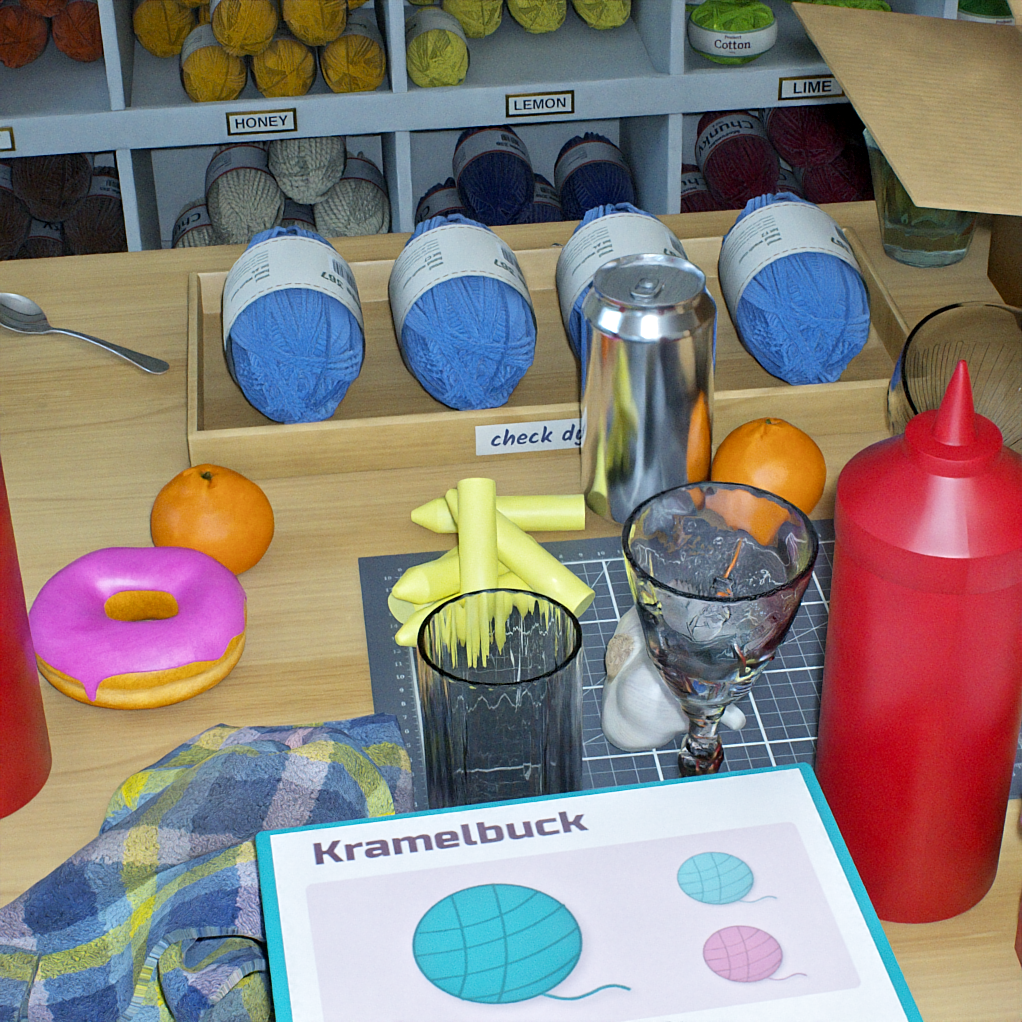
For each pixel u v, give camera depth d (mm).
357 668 1034
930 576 785
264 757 873
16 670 924
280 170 2688
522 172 2747
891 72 1161
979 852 872
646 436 1084
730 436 1115
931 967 866
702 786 829
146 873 860
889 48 1193
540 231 1412
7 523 900
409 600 1033
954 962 868
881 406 1193
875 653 816
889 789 847
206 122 2461
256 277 1203
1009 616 802
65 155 2662
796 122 2725
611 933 765
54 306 1340
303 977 750
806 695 1007
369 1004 739
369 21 2556
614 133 2913
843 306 1194
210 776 875
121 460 1191
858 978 745
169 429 1217
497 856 799
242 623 1018
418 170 2909
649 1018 731
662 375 1066
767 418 1117
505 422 1171
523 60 2623
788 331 1187
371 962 755
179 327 1315
